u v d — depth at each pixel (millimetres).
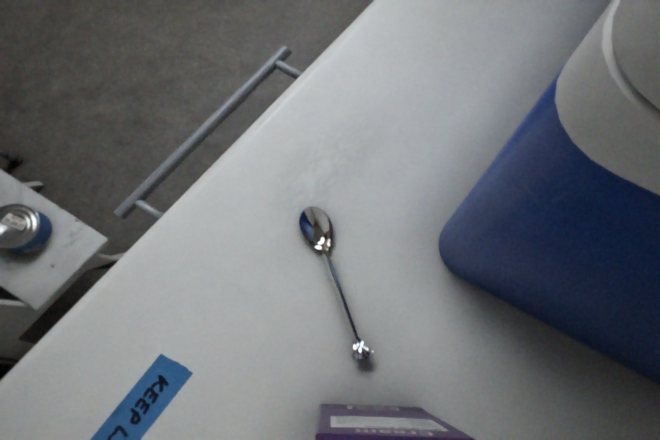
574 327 372
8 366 1226
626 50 143
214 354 403
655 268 224
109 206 1349
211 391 394
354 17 1527
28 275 1041
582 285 289
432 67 481
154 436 385
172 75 1470
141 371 399
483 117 465
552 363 398
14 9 1546
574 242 244
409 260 425
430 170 449
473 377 396
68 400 393
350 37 492
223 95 1449
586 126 169
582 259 257
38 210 1084
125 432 385
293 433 384
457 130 461
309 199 442
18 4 1551
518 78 477
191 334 407
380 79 478
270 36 1508
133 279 422
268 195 443
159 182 477
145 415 389
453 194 442
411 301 414
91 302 416
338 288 407
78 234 1067
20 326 1049
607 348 375
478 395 392
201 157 1390
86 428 387
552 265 285
